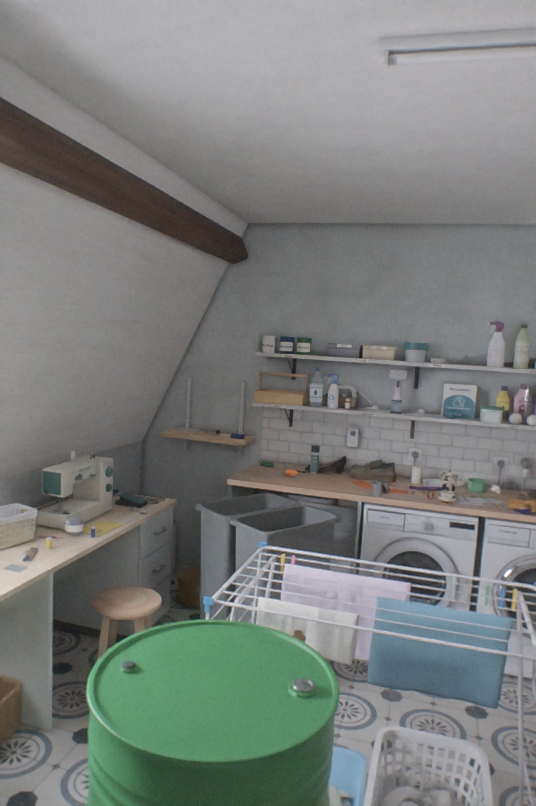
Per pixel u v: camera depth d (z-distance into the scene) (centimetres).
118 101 199.8
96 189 225.9
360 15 139.2
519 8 131.1
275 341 376.1
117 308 302.7
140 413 399.1
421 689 182.6
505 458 357.4
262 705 129.6
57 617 330.1
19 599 241.9
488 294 354.2
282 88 183.1
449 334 362.4
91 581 321.7
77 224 240.3
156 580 331.1
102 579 319.5
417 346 349.3
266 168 268.6
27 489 307.7
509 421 348.9
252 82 180.0
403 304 369.0
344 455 386.5
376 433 379.5
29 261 226.5
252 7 138.6
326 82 177.0
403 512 315.8
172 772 110.7
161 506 329.7
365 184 284.8
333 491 325.9
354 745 246.9
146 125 221.7
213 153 251.2
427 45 145.9
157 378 394.0
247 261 396.0
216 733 119.0
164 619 352.6
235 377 404.4
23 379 262.5
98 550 318.9
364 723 262.5
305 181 286.1
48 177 204.6
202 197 320.4
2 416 262.6
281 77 175.4
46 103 193.2
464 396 351.4
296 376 377.9
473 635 163.7
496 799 218.0
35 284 236.6
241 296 399.0
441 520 310.1
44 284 241.6
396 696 285.3
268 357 396.7
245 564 207.9
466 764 211.9
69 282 255.8
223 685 136.6
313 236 382.1
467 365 340.2
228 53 162.2
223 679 139.1
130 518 304.0
